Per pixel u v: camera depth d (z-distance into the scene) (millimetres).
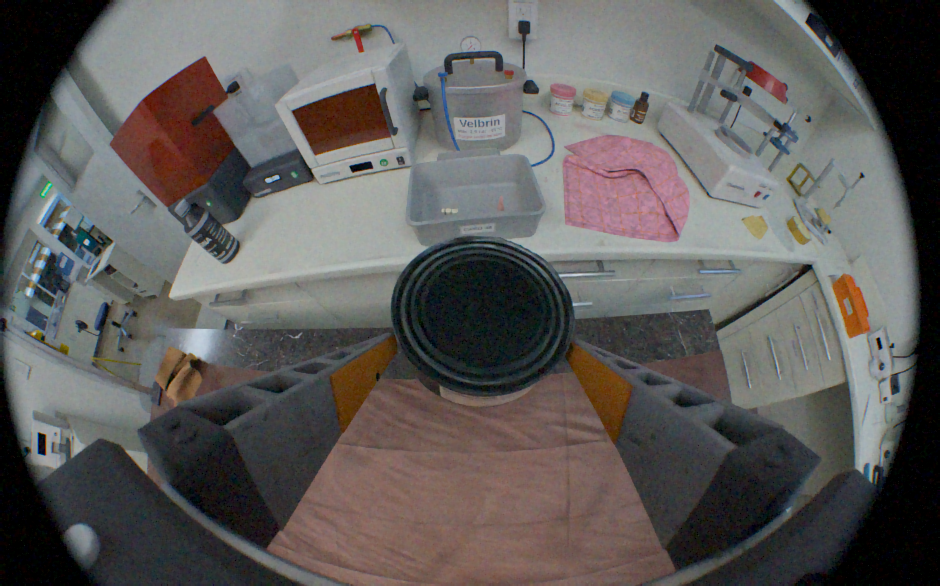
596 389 82
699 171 413
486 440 343
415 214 385
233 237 448
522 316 119
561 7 356
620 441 62
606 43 422
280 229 469
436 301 122
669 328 379
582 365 97
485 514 296
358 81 311
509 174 427
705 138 361
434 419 362
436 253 137
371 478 329
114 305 1857
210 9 194
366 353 92
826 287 278
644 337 379
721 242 361
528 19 379
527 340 113
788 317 458
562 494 296
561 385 365
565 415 345
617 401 66
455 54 360
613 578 218
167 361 368
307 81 345
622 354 373
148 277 1527
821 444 324
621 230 382
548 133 524
